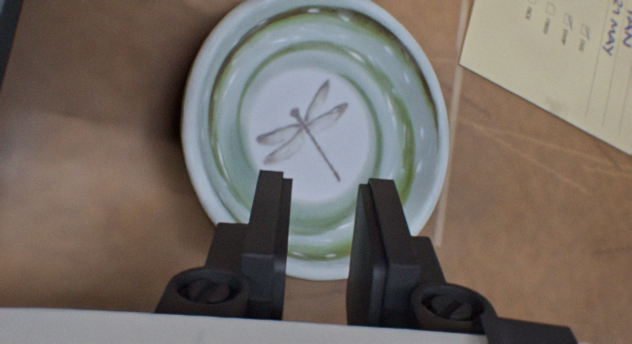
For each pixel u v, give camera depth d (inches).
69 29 7.80
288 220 4.56
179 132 8.33
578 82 11.62
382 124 9.28
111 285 7.82
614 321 11.69
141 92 8.14
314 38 8.82
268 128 8.53
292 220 8.53
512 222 10.76
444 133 9.07
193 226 8.33
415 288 4.05
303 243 8.44
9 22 6.34
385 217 4.62
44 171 7.57
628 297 11.90
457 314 3.74
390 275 4.01
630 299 11.92
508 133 10.85
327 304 9.12
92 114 7.86
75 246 7.67
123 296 7.88
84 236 7.72
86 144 7.80
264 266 3.99
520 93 10.97
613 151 11.99
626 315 11.85
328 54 8.96
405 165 9.24
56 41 7.73
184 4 8.47
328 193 8.86
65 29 7.78
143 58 8.18
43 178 7.56
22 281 7.39
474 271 10.33
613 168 11.96
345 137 9.04
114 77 8.01
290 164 8.63
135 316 2.46
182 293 3.82
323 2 8.47
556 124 11.37
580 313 11.33
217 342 2.34
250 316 3.90
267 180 5.10
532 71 11.13
